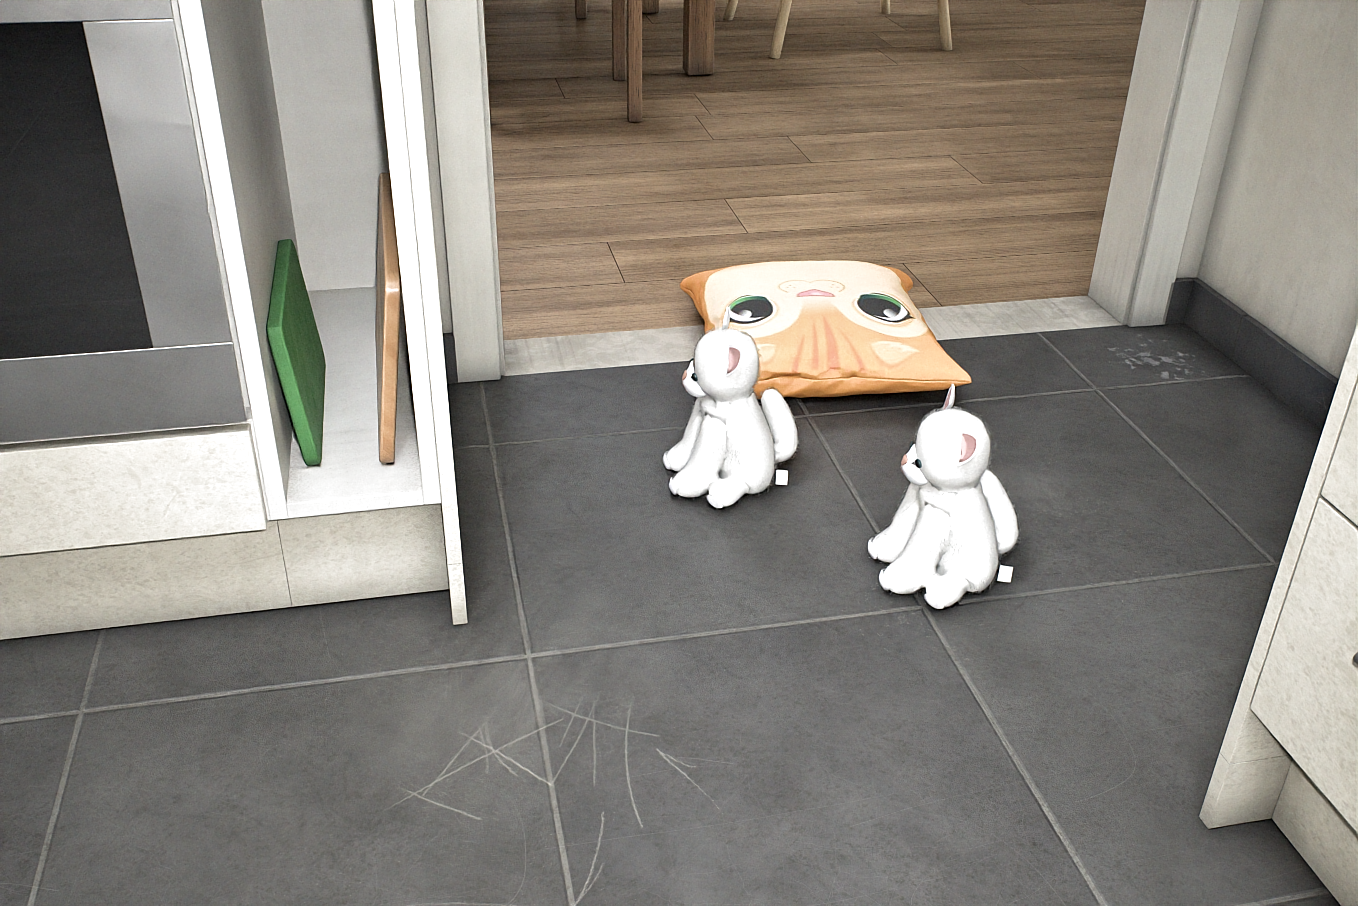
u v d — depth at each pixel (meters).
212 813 1.182
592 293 2.190
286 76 1.621
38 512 1.243
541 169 2.731
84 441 1.224
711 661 1.378
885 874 1.137
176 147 1.097
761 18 3.980
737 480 1.631
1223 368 1.995
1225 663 1.392
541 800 1.204
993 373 1.965
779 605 1.464
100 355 1.176
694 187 2.654
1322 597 1.001
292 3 1.579
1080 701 1.335
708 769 1.242
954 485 1.419
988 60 3.593
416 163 1.148
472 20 1.644
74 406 1.196
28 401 1.184
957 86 3.356
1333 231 1.783
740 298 1.932
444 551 1.444
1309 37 1.793
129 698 1.311
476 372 1.901
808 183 2.688
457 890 1.113
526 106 3.125
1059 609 1.467
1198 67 1.898
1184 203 2.014
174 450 1.240
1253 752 1.142
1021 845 1.168
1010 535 1.525
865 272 2.026
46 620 1.380
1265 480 1.715
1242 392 1.928
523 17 3.929
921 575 1.467
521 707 1.311
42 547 1.263
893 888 1.124
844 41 3.748
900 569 1.474
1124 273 2.099
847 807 1.204
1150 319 2.114
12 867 1.125
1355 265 1.748
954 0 4.260
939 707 1.323
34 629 1.383
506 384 1.905
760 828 1.180
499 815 1.187
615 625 1.427
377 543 1.420
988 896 1.119
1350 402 0.953
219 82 1.127
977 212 2.561
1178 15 1.889
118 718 1.286
